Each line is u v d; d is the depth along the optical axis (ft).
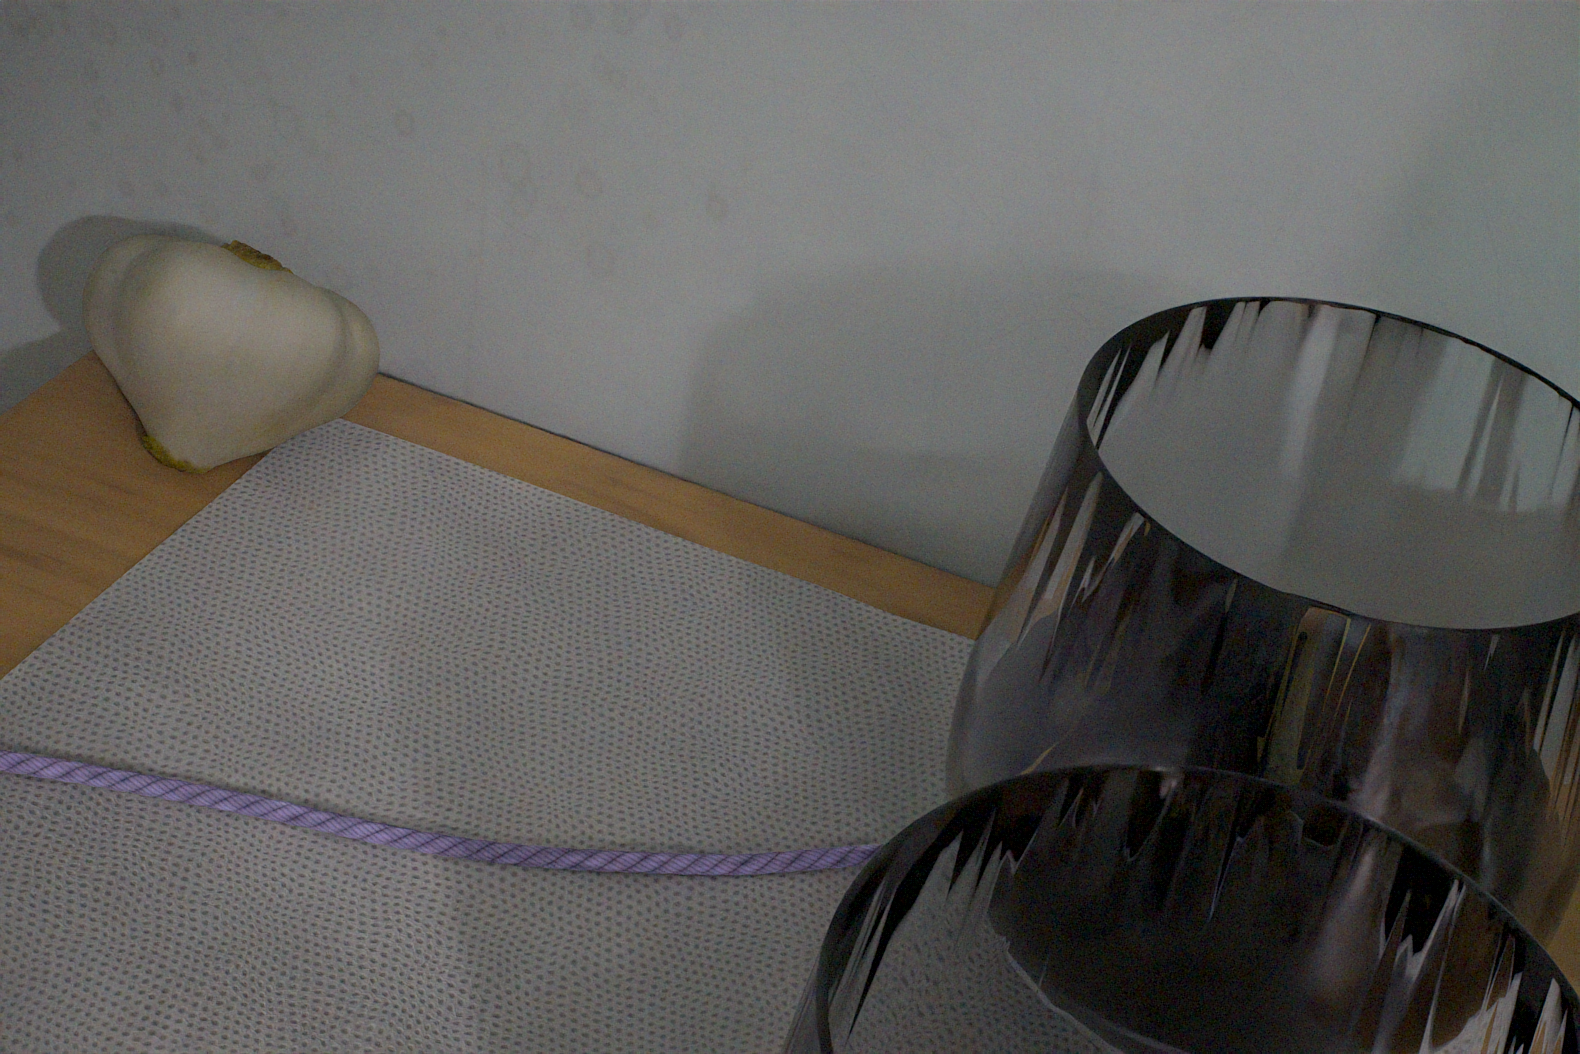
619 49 1.358
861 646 1.341
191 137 1.499
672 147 1.382
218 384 1.307
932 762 1.272
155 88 1.488
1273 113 1.244
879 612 1.367
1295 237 1.278
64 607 1.266
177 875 1.126
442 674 1.268
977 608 1.391
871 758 1.267
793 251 1.392
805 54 1.319
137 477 1.363
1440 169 1.229
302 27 1.424
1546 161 1.207
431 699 1.251
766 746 1.263
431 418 1.454
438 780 1.205
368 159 1.461
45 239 1.590
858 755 1.268
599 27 1.354
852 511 1.480
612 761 1.234
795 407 1.452
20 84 1.524
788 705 1.291
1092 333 1.353
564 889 1.157
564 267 1.455
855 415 1.440
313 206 1.496
